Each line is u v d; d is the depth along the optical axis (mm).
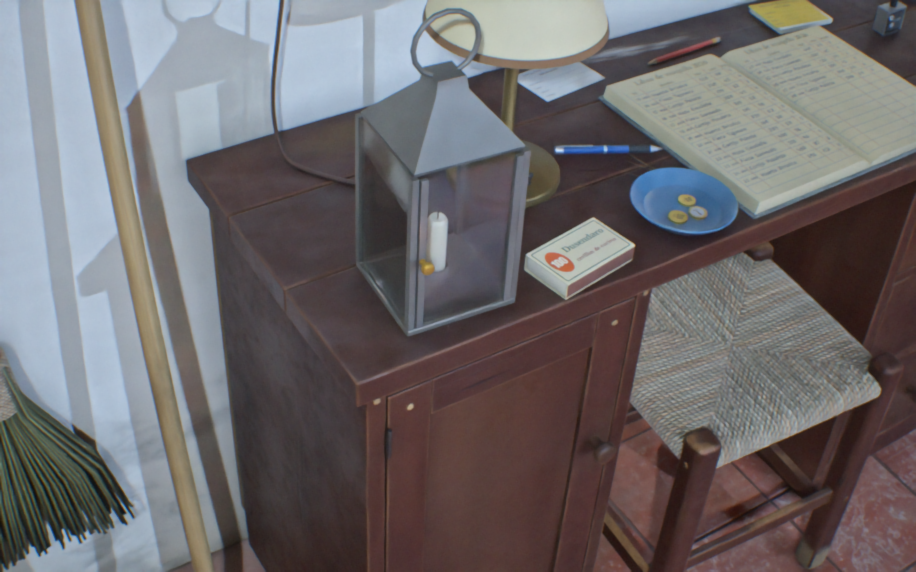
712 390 1707
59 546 1790
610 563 2028
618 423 1605
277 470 1695
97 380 1641
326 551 1618
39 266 1478
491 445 1483
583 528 1728
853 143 1594
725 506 2133
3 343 1515
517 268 1299
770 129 1592
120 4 1332
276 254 1373
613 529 1906
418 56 1619
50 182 1417
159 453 1793
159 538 1906
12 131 1348
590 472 1642
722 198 1479
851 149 1591
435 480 1462
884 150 1580
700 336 1797
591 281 1359
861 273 1846
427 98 1171
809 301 1863
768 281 1893
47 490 1607
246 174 1486
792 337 1800
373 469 1369
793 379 1729
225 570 1973
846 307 1899
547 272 1346
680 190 1499
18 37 1284
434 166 1161
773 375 1736
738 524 2102
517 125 1601
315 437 1489
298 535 1715
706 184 1498
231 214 1426
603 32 1337
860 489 2174
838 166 1535
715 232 1447
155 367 1432
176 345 1684
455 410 1400
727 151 1545
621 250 1376
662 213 1461
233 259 1546
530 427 1507
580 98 1658
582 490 1660
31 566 1781
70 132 1393
